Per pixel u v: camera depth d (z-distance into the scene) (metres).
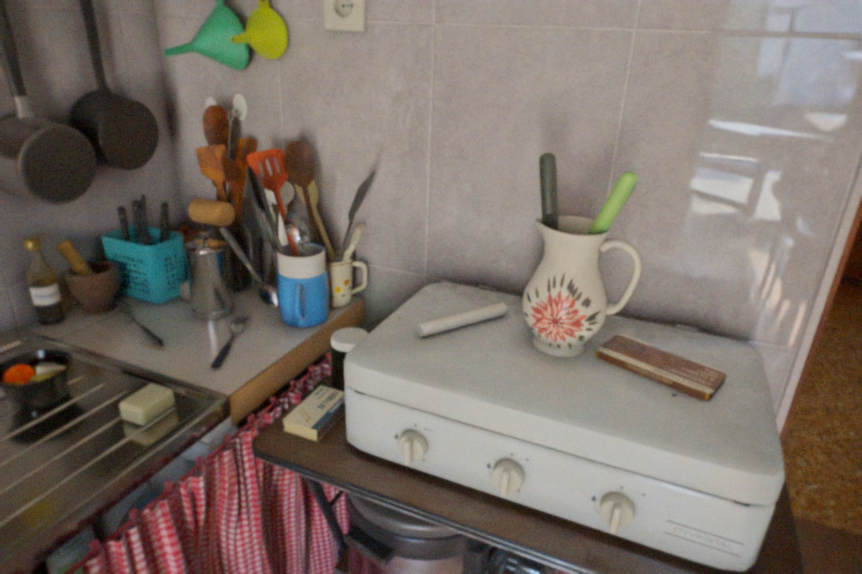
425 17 0.978
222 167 1.167
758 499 0.644
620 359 0.818
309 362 1.082
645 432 0.686
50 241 1.083
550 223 0.797
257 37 1.055
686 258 0.948
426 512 0.771
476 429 0.762
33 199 0.971
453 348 0.855
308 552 1.238
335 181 1.166
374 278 1.213
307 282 1.065
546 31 0.910
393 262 1.180
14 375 0.844
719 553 0.683
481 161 1.029
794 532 0.762
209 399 0.872
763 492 0.639
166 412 0.847
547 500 0.755
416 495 0.796
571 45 0.903
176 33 1.193
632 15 0.856
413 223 1.129
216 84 1.199
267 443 0.885
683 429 0.694
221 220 1.151
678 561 0.711
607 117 0.919
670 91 0.871
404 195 1.115
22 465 0.736
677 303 0.979
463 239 1.098
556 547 0.723
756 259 0.906
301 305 1.078
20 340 1.016
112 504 0.709
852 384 2.616
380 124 1.082
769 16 0.791
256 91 1.166
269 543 1.011
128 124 1.095
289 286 1.066
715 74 0.840
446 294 1.037
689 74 0.853
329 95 1.103
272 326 1.104
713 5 0.812
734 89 0.837
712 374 0.789
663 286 0.979
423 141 1.059
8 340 1.008
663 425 0.700
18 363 0.878
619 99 0.903
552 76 0.931
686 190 0.911
